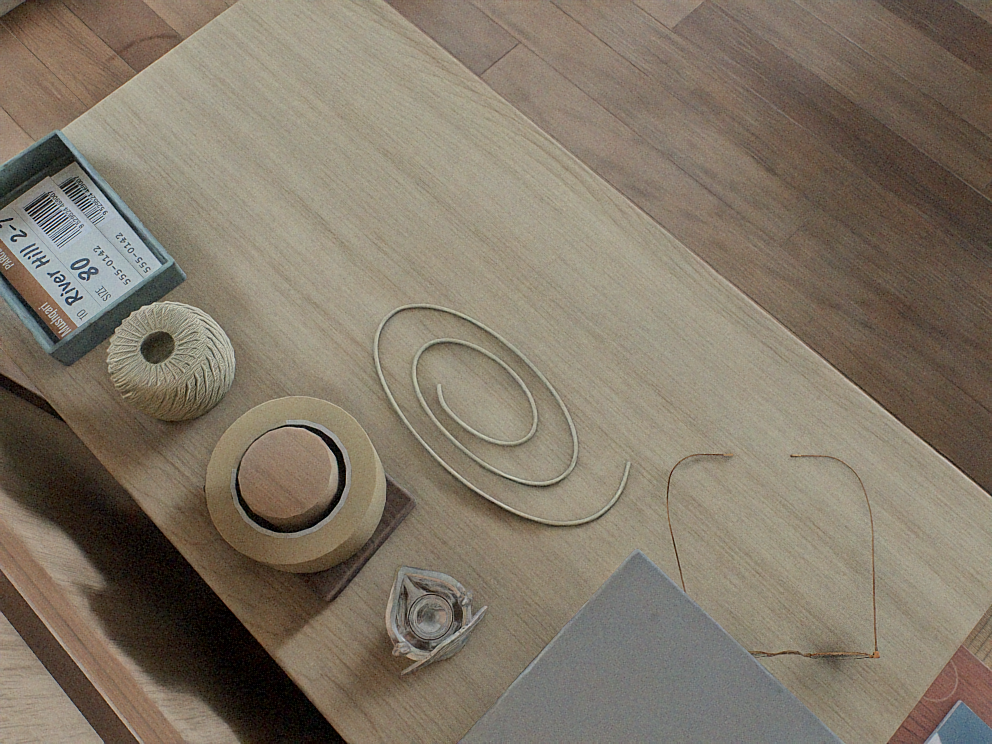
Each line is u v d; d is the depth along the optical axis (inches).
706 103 65.40
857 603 22.19
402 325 24.87
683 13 68.37
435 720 21.20
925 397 57.24
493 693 21.42
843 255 60.92
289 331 24.80
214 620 29.75
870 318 59.29
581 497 23.13
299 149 26.94
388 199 26.32
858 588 22.32
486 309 25.05
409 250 25.72
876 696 21.41
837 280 60.24
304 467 20.00
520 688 13.77
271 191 26.41
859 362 58.09
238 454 20.78
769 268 60.54
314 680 21.52
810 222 61.84
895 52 67.08
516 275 25.43
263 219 26.07
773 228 61.67
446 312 25.01
